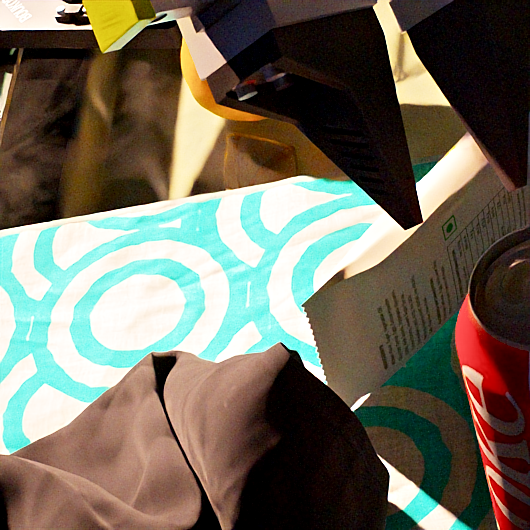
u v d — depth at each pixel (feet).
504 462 1.322
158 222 2.386
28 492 1.670
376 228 1.904
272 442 1.659
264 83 1.315
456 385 1.993
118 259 2.349
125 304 2.273
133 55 3.417
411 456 1.930
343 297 1.863
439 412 1.967
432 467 1.908
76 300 2.308
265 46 1.226
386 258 1.868
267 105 1.310
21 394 2.196
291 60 1.216
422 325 1.973
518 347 1.215
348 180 2.337
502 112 1.389
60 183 2.954
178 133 3.167
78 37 2.777
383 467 1.788
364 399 2.019
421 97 3.041
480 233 1.990
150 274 2.305
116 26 1.195
